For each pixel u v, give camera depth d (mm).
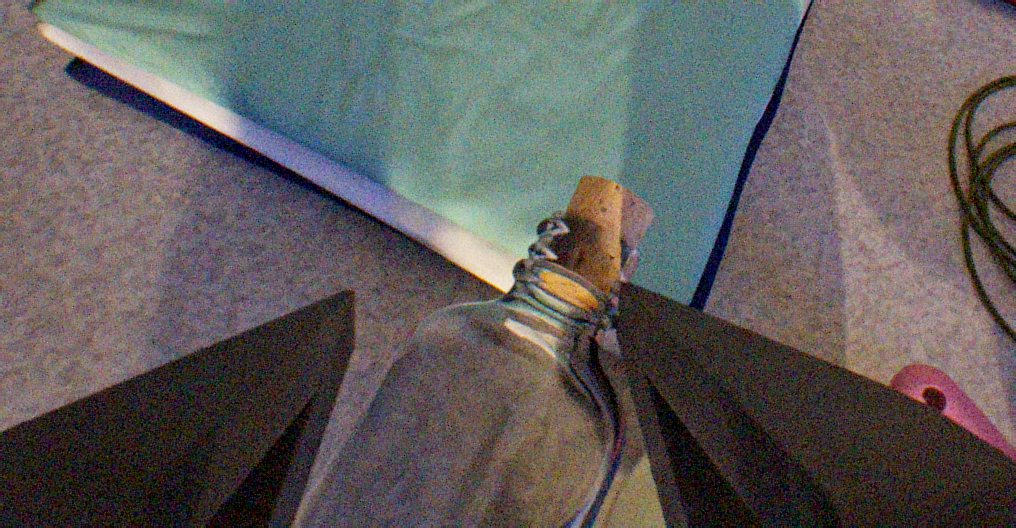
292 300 310
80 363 284
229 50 318
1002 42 467
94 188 321
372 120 313
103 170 326
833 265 363
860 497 69
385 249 329
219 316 302
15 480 67
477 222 298
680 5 378
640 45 359
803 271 358
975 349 351
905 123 418
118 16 318
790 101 413
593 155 321
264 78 314
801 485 73
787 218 372
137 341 292
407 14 345
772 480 79
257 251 319
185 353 293
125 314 296
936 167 405
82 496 66
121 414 81
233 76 312
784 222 371
